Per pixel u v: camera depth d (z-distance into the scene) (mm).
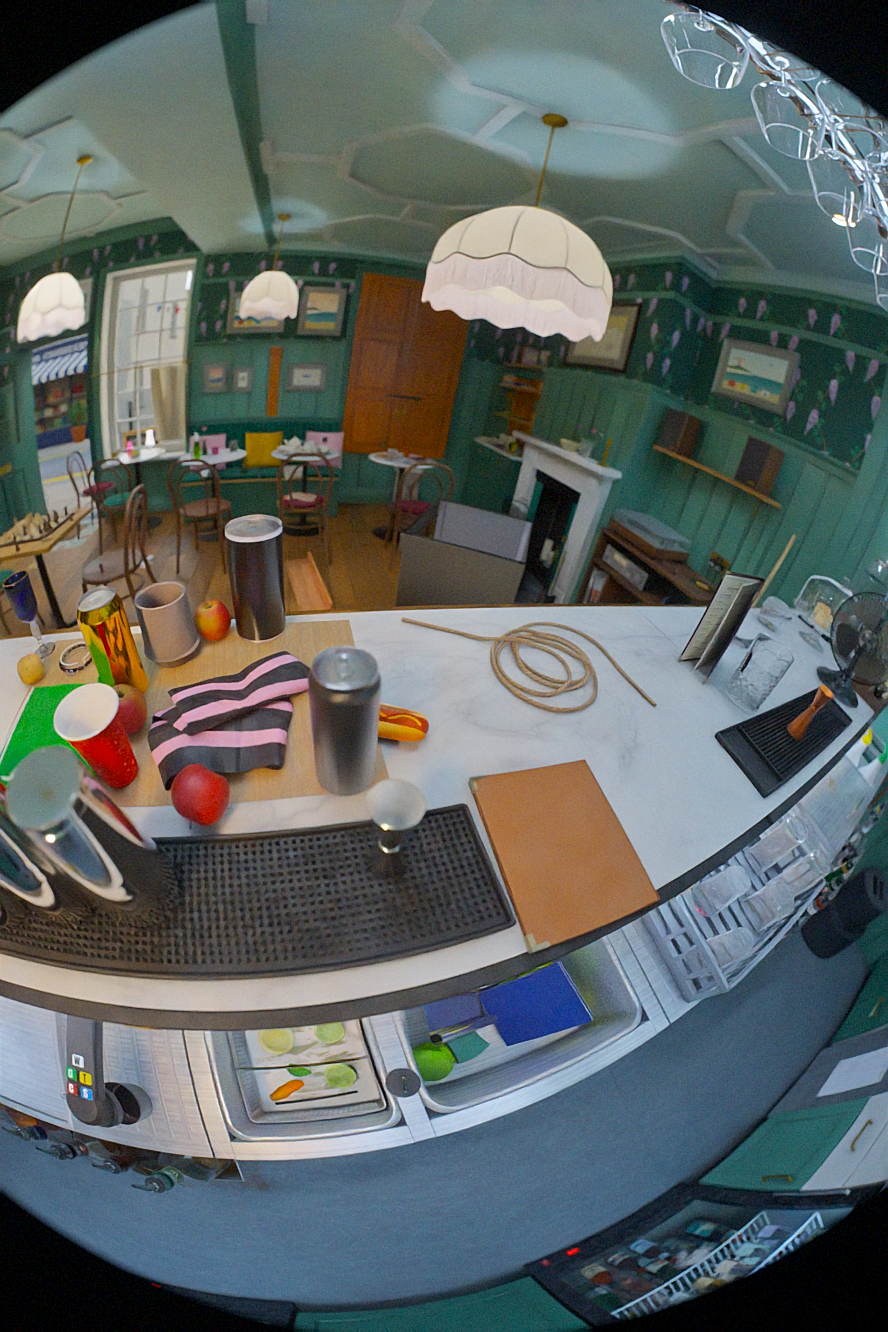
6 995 119
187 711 403
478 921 330
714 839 429
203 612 547
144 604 486
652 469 2345
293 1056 404
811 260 692
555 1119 618
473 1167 475
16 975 143
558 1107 656
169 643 484
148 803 352
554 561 3159
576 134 582
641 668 723
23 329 869
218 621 557
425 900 341
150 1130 150
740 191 527
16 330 1522
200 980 226
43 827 147
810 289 892
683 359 1836
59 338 1909
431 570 2107
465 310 1361
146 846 247
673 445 2011
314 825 388
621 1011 451
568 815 434
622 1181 359
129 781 359
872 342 734
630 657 746
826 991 802
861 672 706
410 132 712
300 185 1210
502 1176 442
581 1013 455
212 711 412
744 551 1889
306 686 521
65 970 179
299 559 3012
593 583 2703
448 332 3329
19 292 1242
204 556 2891
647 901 349
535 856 387
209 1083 254
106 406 2705
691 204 813
